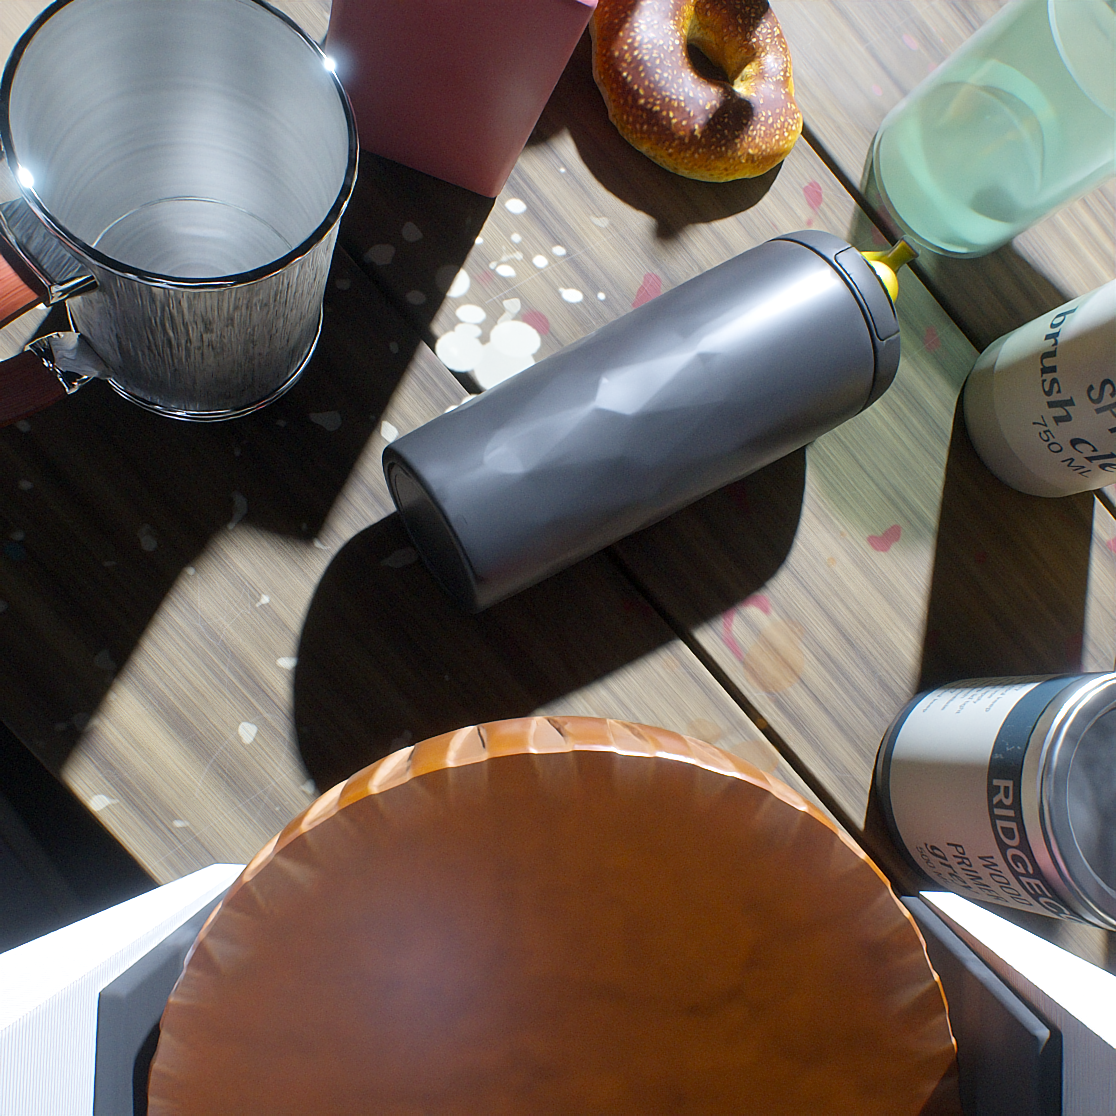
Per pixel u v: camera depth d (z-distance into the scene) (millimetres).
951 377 488
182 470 383
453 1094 78
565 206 445
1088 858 354
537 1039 77
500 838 74
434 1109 78
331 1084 77
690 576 434
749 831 75
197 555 380
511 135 387
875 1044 79
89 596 368
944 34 519
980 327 497
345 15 345
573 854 75
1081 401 417
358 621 393
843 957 78
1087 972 80
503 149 396
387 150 416
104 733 362
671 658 426
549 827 74
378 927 75
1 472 366
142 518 377
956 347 491
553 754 73
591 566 423
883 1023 79
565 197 445
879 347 391
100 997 75
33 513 367
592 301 441
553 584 417
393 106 387
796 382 378
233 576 383
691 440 366
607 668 418
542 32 331
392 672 393
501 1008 77
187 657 374
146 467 380
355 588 394
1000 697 398
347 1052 77
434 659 399
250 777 373
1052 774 352
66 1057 70
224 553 383
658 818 75
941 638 464
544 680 410
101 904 872
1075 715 358
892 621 458
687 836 75
